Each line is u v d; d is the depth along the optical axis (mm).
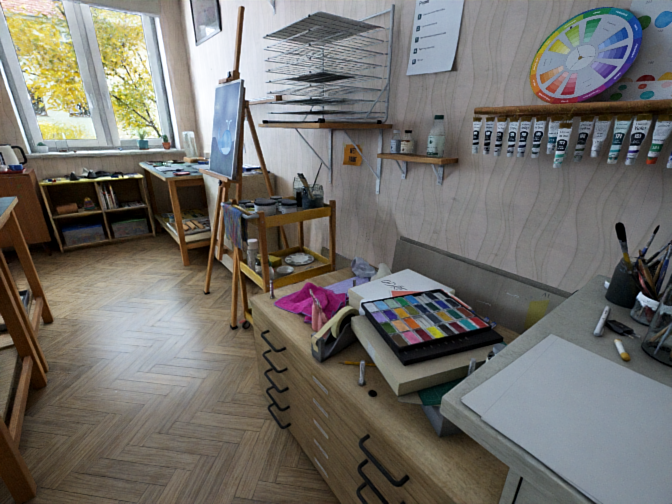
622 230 757
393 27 1312
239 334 1854
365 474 809
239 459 1158
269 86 2202
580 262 970
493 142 1096
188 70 3496
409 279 1231
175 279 2512
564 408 474
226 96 1749
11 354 1381
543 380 526
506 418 457
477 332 811
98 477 1096
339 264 1951
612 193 875
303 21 1228
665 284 830
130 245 3219
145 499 1032
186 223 3160
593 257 941
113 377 1531
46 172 3045
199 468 1127
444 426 670
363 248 1778
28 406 1370
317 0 1635
